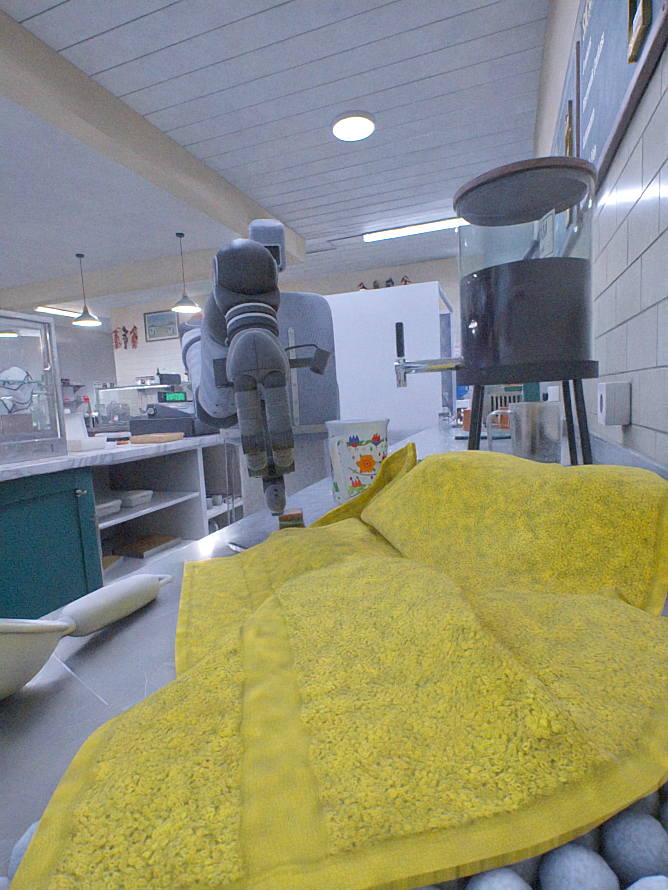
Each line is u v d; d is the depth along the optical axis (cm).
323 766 16.1
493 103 301.9
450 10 226.7
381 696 19.6
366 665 21.9
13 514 150.1
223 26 229.4
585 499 37.7
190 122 304.6
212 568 50.3
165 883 12.4
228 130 315.8
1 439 161.0
